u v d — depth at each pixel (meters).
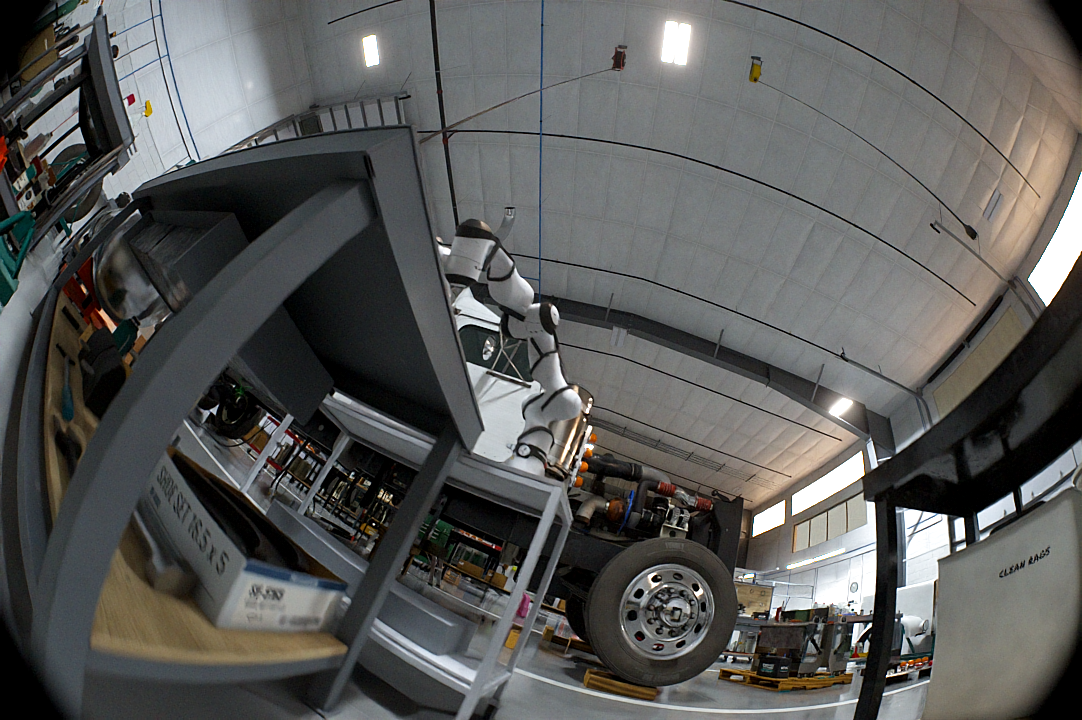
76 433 0.203
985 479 0.470
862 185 4.170
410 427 0.897
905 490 0.669
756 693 1.587
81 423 0.238
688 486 14.801
